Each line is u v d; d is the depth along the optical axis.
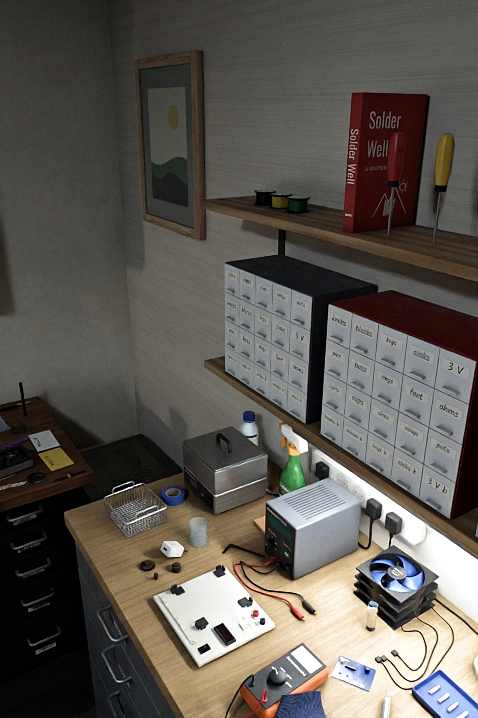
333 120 1.275
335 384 1.162
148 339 2.410
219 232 1.769
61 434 2.128
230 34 1.524
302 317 1.208
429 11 1.027
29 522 1.890
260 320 1.342
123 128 2.199
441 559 1.268
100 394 2.583
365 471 1.124
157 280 2.218
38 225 2.213
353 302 1.133
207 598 1.257
